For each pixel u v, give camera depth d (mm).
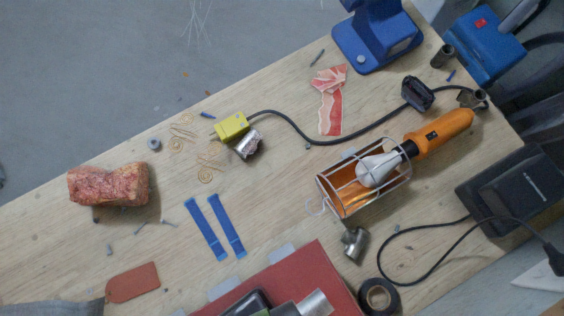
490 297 541
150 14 1850
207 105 748
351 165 695
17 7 1866
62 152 1662
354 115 740
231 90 757
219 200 693
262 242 676
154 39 1812
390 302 630
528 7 978
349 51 762
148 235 681
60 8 1863
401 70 766
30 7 1866
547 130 799
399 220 685
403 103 746
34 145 1672
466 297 591
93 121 1701
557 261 463
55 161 1652
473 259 666
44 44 1809
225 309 498
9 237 682
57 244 678
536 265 540
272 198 697
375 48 732
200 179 708
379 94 752
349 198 687
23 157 1658
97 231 684
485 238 675
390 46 707
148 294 654
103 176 641
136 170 647
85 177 636
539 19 1321
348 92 754
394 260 666
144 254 672
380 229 681
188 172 712
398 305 646
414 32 713
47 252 674
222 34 1817
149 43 1806
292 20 1835
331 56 776
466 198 662
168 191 702
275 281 507
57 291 656
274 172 711
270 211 691
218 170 709
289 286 505
